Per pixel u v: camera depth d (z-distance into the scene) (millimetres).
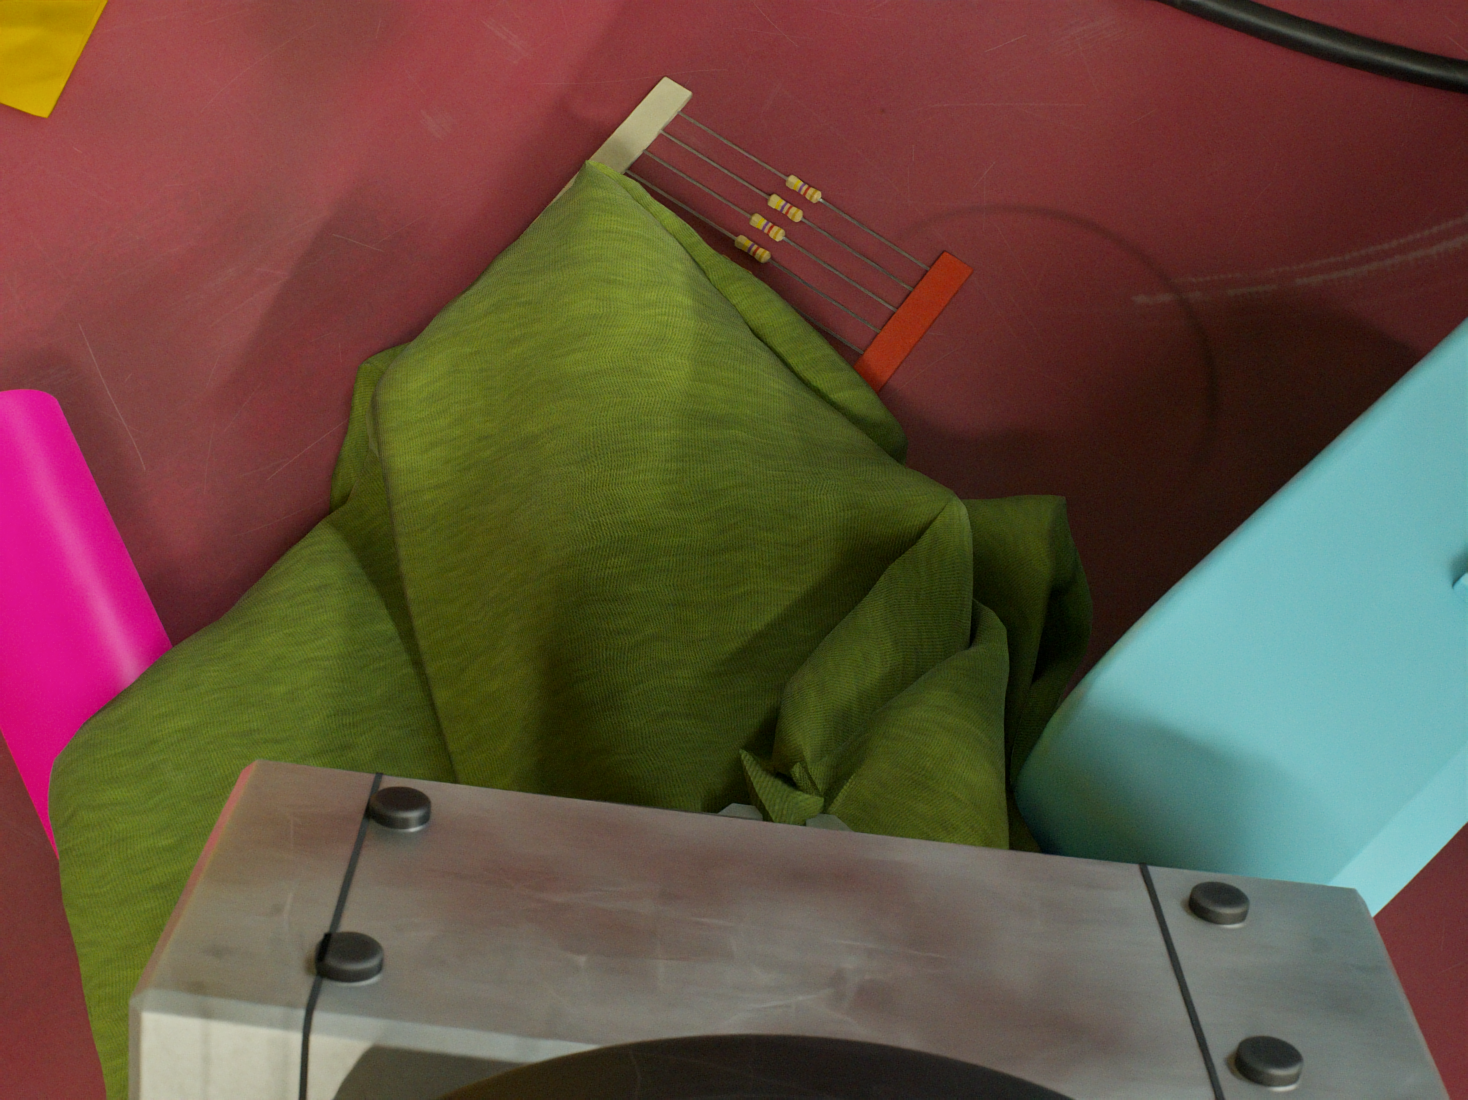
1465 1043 341
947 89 403
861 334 382
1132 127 403
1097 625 364
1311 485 284
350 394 372
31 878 337
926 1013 205
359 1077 194
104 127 389
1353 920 230
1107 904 227
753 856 228
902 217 392
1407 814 267
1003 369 382
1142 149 401
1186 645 275
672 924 214
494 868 219
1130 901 228
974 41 408
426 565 336
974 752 301
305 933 204
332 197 386
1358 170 403
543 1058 193
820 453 329
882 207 393
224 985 195
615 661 312
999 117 402
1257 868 272
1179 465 377
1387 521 282
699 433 324
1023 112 402
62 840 305
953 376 380
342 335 376
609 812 233
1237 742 272
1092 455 376
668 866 224
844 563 320
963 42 407
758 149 396
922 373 380
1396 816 266
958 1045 200
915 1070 164
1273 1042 203
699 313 340
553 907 214
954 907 223
